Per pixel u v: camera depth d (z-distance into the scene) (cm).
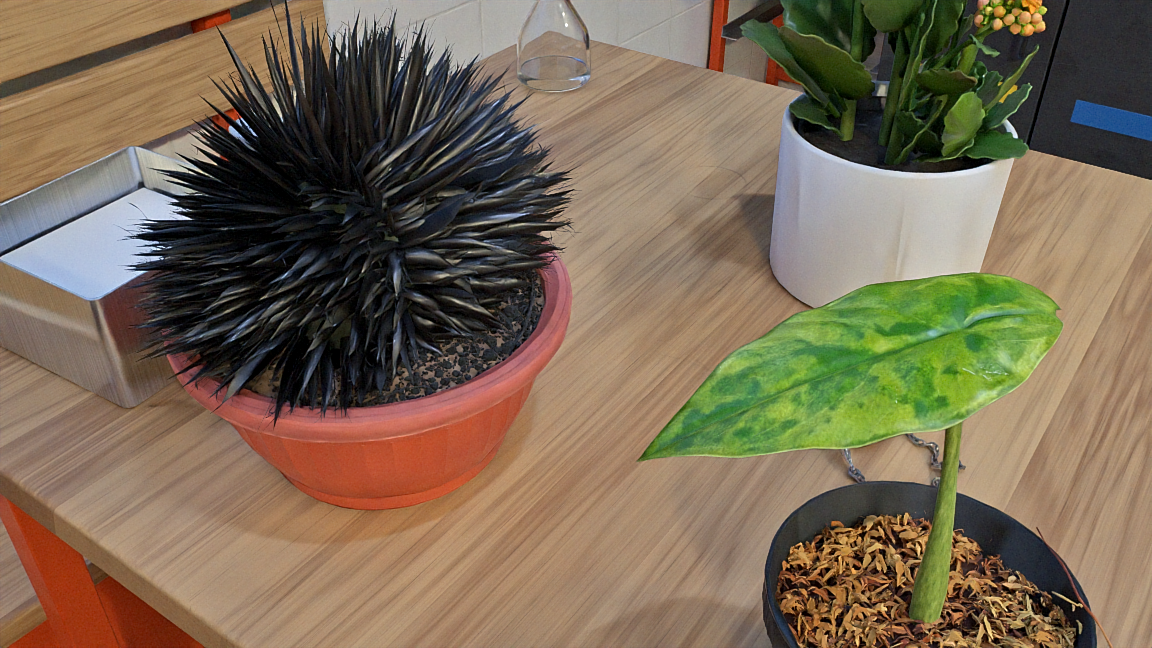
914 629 35.2
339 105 45.9
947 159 62.6
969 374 28.1
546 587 47.4
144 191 68.3
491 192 48.1
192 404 58.0
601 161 82.5
